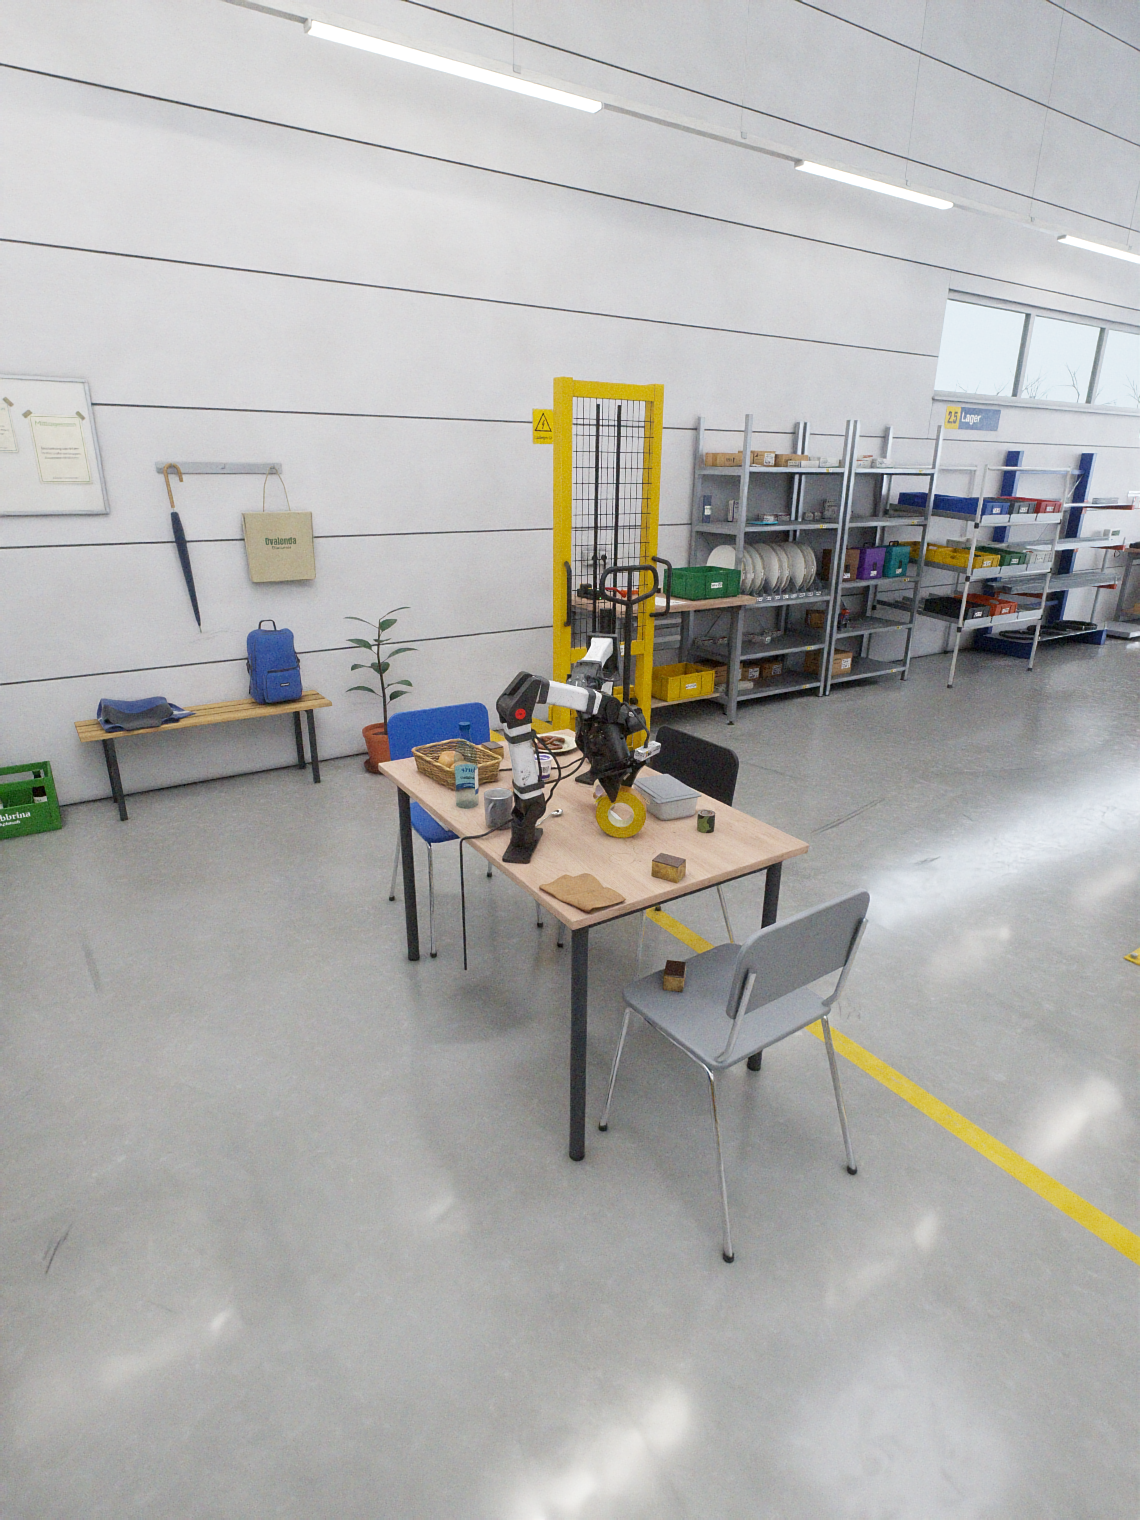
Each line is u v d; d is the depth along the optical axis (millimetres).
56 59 3457
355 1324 1729
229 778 4682
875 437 6762
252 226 4001
